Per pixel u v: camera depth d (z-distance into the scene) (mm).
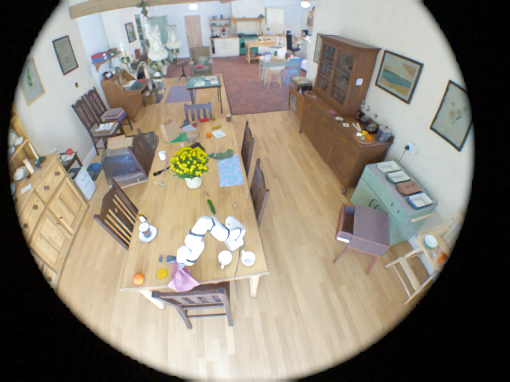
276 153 3709
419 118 1999
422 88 1907
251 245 1554
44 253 1785
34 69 2292
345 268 2056
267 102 5534
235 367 1407
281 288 1941
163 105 5573
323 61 3436
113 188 1669
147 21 948
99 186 3128
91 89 3847
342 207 2040
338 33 3229
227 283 1598
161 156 2373
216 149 2571
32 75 2261
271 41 8453
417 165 2085
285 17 10018
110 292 1882
